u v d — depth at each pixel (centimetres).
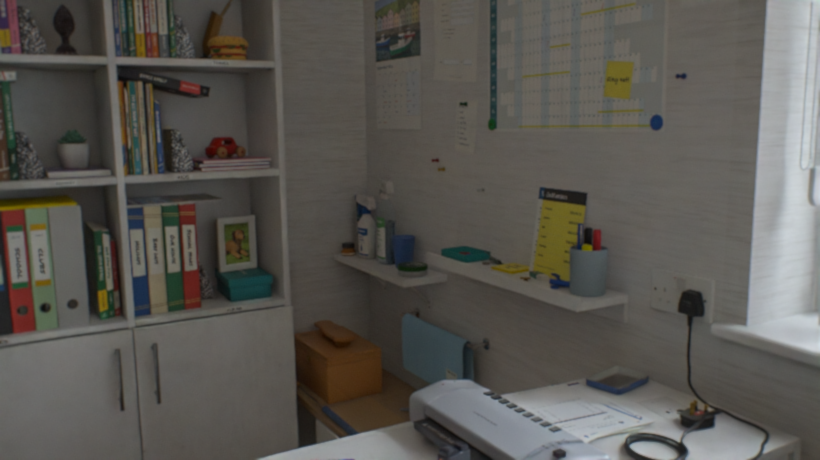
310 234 253.1
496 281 173.0
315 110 248.1
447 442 113.0
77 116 209.6
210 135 229.1
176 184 225.9
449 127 211.5
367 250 243.6
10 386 181.9
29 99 203.1
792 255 136.2
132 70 192.2
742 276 132.1
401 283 213.8
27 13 180.1
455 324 218.3
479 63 196.0
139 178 192.9
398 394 234.9
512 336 194.1
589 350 168.7
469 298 210.4
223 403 210.1
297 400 236.9
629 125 152.1
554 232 173.1
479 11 193.9
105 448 195.3
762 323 133.9
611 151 157.2
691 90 138.0
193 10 221.6
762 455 115.6
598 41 157.6
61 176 187.2
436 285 225.8
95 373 191.6
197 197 214.6
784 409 127.2
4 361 180.5
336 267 259.7
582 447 103.9
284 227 214.4
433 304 228.5
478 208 202.5
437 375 216.9
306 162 248.9
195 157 222.1
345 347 235.3
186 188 227.5
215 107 228.7
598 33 157.4
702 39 134.9
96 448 194.2
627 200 154.5
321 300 258.5
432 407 120.5
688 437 121.5
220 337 207.1
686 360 144.7
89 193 213.9
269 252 225.8
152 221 198.5
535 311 184.7
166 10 193.9
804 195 135.6
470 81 200.2
